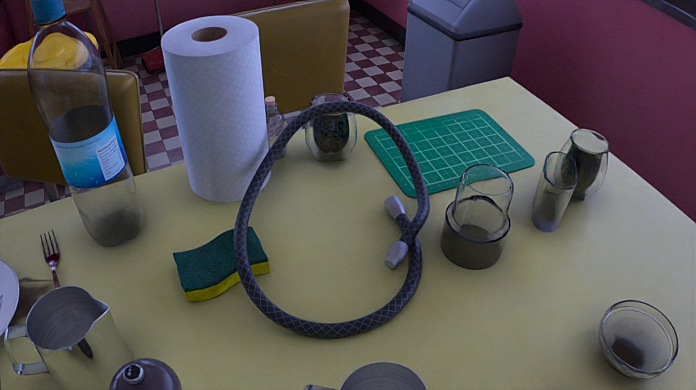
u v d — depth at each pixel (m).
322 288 0.622
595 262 0.657
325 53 1.248
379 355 0.553
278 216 0.713
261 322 0.582
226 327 0.575
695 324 0.573
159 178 0.769
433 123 0.889
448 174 0.785
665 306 0.598
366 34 3.364
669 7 1.536
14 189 2.136
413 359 0.550
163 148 2.381
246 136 0.677
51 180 1.069
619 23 1.770
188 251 0.625
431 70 2.156
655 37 1.642
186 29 0.639
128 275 0.625
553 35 2.105
